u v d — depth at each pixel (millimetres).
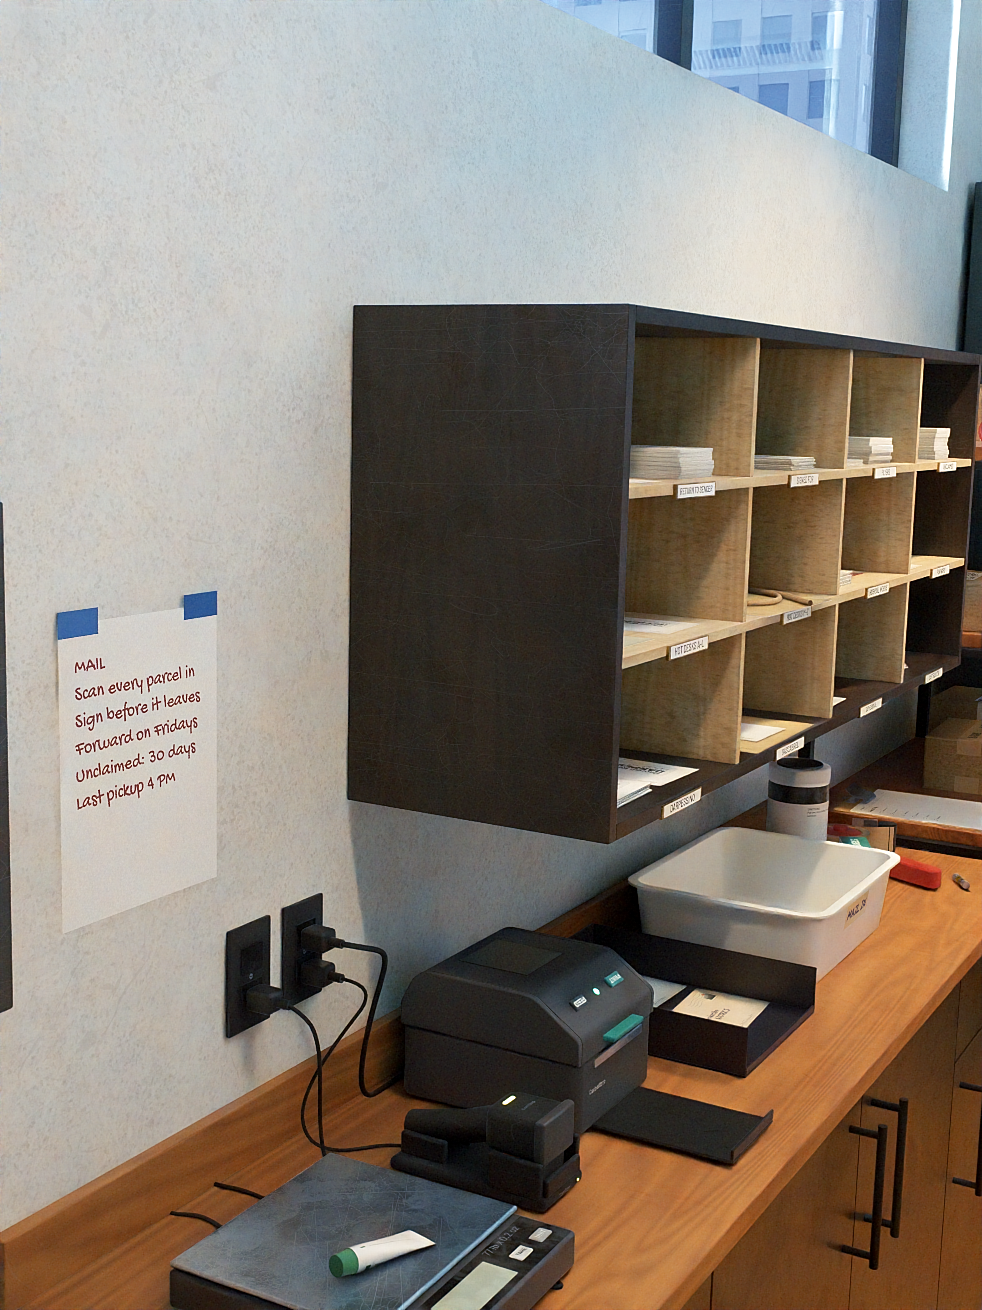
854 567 2640
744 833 2689
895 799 3272
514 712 1732
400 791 1817
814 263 3041
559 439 1667
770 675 2352
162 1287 1490
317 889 1825
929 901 2714
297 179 1668
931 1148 2449
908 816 3138
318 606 1774
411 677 1792
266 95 1612
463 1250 1473
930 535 2930
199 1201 1649
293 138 1656
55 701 1442
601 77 2227
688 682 2024
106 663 1488
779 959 2291
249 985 1716
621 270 2339
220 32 1544
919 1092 2347
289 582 1724
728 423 1958
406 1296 1397
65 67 1379
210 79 1539
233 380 1611
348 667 1835
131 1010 1571
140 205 1474
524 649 1717
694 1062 2015
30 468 1389
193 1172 1648
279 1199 1561
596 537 1660
